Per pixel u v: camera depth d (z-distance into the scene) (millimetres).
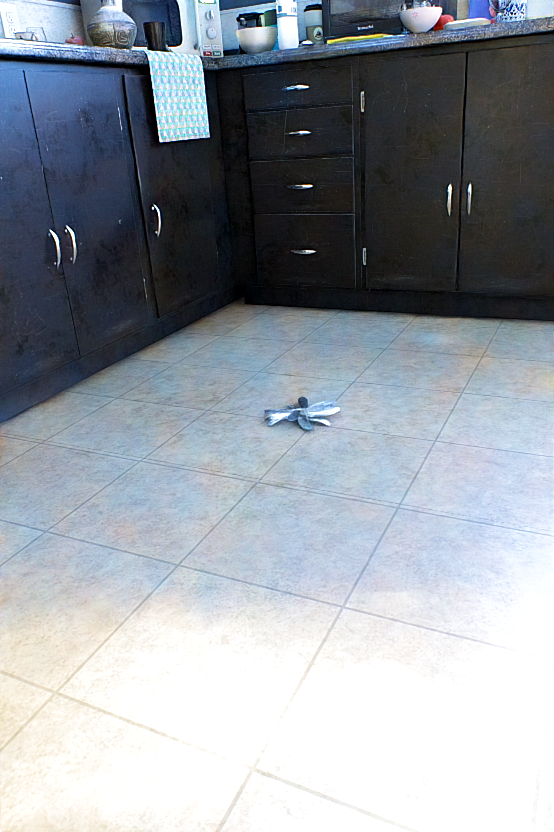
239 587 1089
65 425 1750
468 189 2148
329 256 2470
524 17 2042
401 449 1498
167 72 2084
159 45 2118
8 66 1596
